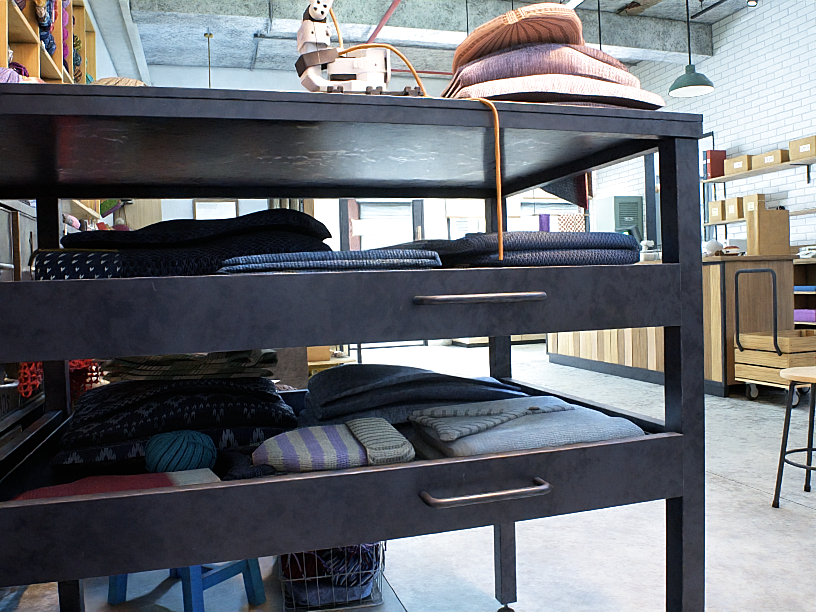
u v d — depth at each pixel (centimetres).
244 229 109.4
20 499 76.3
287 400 145.2
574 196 129.0
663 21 681.8
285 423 113.2
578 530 210.0
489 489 84.0
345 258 83.0
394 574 182.5
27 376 151.3
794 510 217.4
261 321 75.8
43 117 70.6
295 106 76.9
